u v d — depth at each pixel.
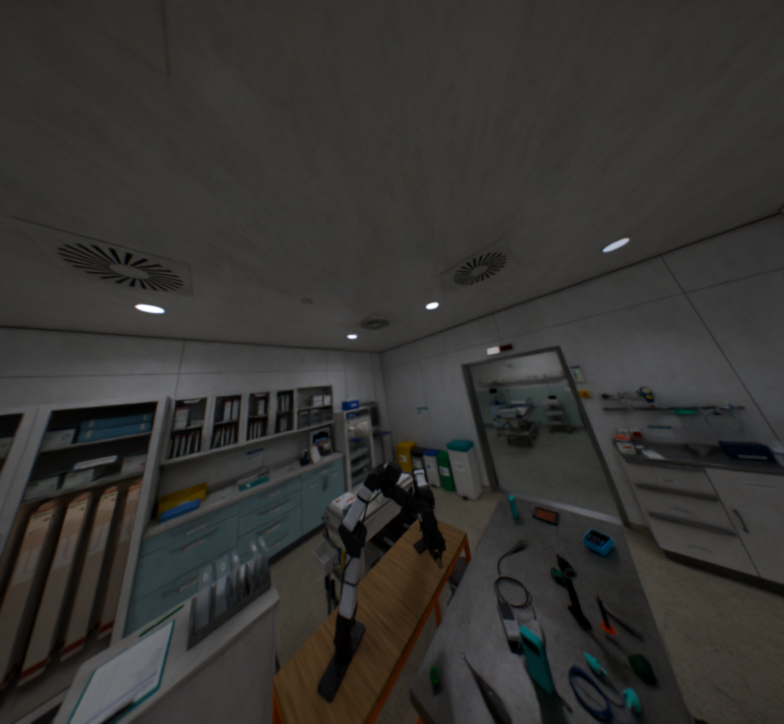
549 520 1.171
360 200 1.032
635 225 1.527
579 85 0.716
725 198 1.371
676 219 1.522
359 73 0.622
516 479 3.194
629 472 1.814
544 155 0.935
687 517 1.581
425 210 1.144
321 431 3.192
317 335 3.134
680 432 1.847
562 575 0.837
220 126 0.696
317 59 0.586
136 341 2.248
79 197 0.850
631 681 0.557
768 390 1.575
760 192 1.360
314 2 0.501
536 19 0.569
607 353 2.237
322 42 0.559
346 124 0.735
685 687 1.015
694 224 1.614
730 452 1.584
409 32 0.562
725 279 1.755
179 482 2.183
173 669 0.722
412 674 1.192
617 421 2.135
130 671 0.730
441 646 0.685
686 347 1.867
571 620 0.707
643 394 1.950
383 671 0.629
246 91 0.627
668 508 1.648
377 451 4.279
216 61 0.566
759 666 1.049
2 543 1.216
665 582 1.489
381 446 4.399
